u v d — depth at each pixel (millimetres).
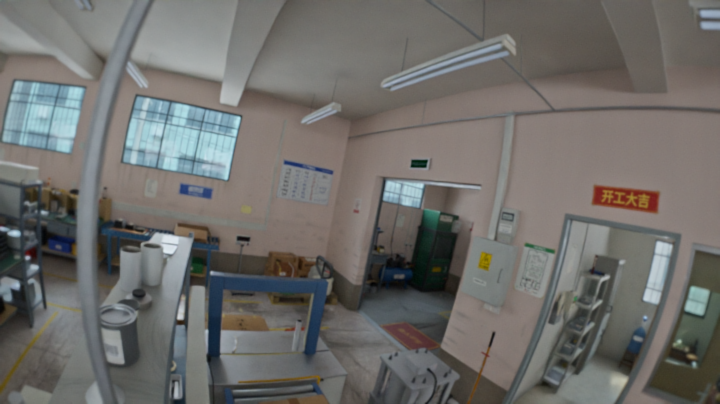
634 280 3082
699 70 734
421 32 2002
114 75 164
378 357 3155
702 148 817
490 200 2519
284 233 5124
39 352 1193
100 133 167
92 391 297
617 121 1455
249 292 4138
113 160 3485
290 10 1967
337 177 5497
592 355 2995
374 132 4506
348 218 4963
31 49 1968
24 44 1733
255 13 1558
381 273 5993
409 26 1955
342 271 4864
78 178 3180
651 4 556
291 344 1899
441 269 6371
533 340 1847
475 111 2797
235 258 4724
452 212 6794
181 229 3771
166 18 2042
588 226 2496
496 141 2526
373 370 2850
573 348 2522
